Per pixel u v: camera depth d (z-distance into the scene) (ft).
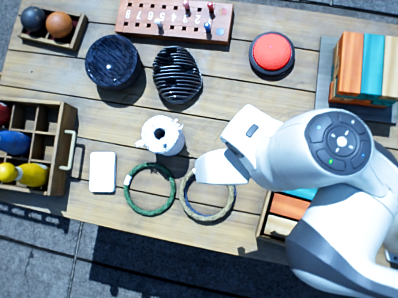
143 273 5.738
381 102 2.961
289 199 3.086
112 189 3.361
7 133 3.107
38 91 3.644
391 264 3.030
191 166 3.351
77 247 5.915
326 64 3.249
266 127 1.673
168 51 3.382
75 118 3.537
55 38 3.640
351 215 1.312
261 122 1.683
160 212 3.304
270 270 5.480
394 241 2.835
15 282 5.981
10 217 6.125
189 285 5.634
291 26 3.375
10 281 5.995
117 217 3.387
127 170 3.424
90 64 3.341
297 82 3.311
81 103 3.559
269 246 3.184
